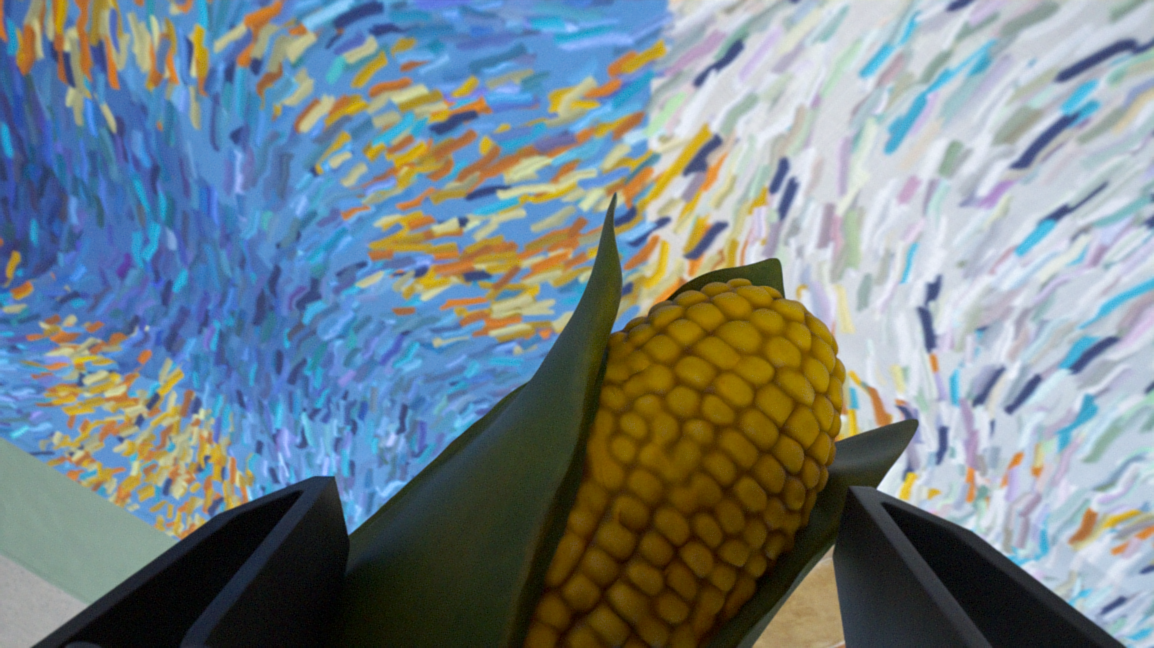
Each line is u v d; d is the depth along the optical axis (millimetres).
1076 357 403
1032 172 358
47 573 856
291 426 603
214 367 588
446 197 449
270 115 450
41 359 639
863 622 109
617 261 118
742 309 121
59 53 464
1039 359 409
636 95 387
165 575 100
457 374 525
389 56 410
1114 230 363
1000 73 338
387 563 117
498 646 103
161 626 102
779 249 413
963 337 413
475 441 131
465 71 403
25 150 515
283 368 568
